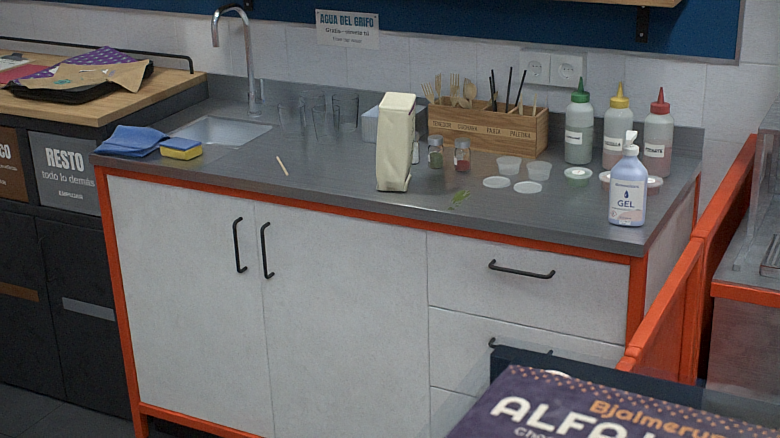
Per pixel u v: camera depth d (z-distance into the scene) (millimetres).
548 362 1051
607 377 1022
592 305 2304
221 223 2721
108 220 2897
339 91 3029
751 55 2476
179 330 2942
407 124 2404
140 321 3003
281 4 3029
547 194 2437
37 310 3272
